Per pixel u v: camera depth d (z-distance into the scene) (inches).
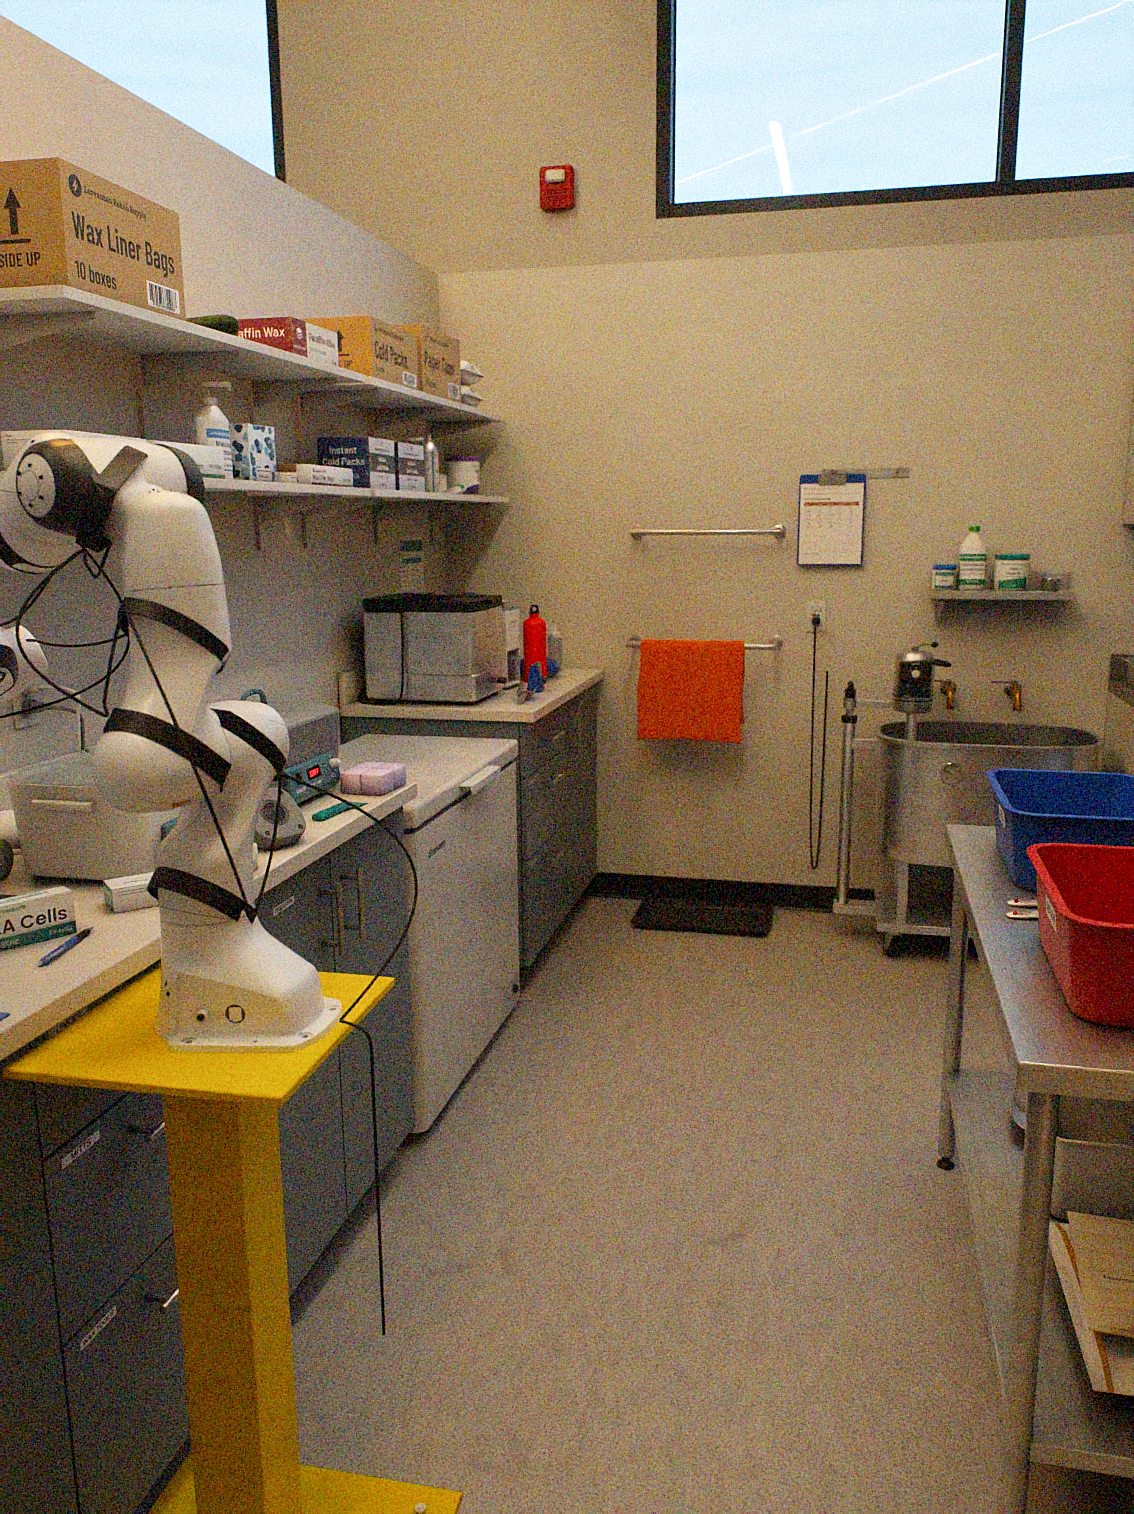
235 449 101.73
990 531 158.17
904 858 151.06
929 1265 91.02
